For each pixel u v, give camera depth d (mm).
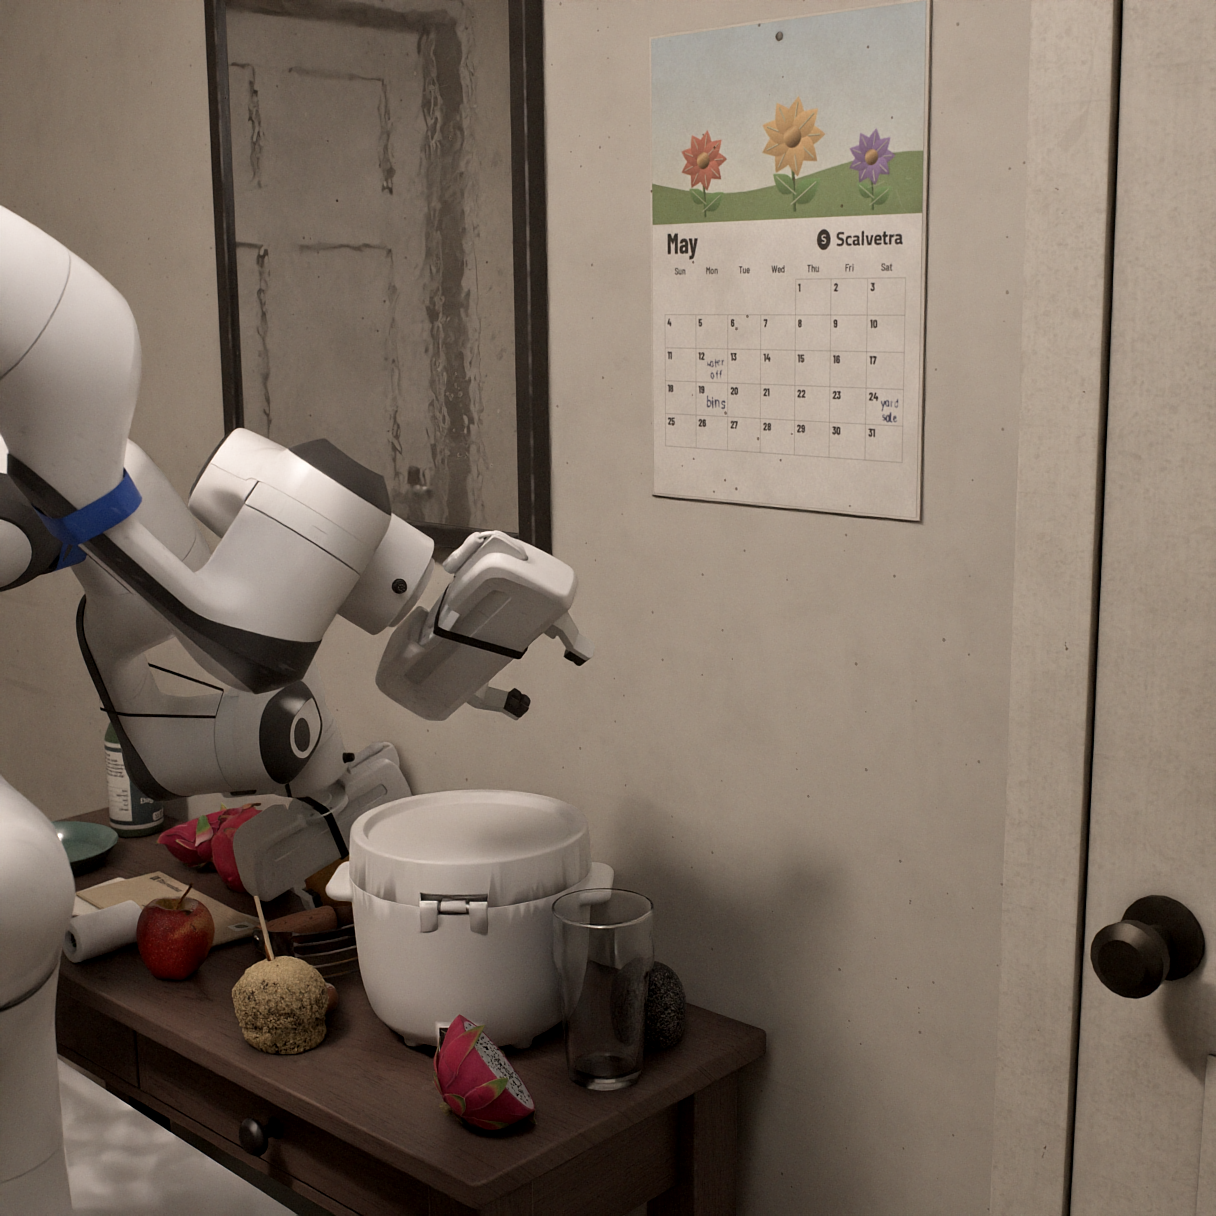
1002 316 1263
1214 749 1189
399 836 1493
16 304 976
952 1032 1388
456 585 1284
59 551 1331
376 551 1258
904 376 1324
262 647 1143
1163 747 1215
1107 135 1169
